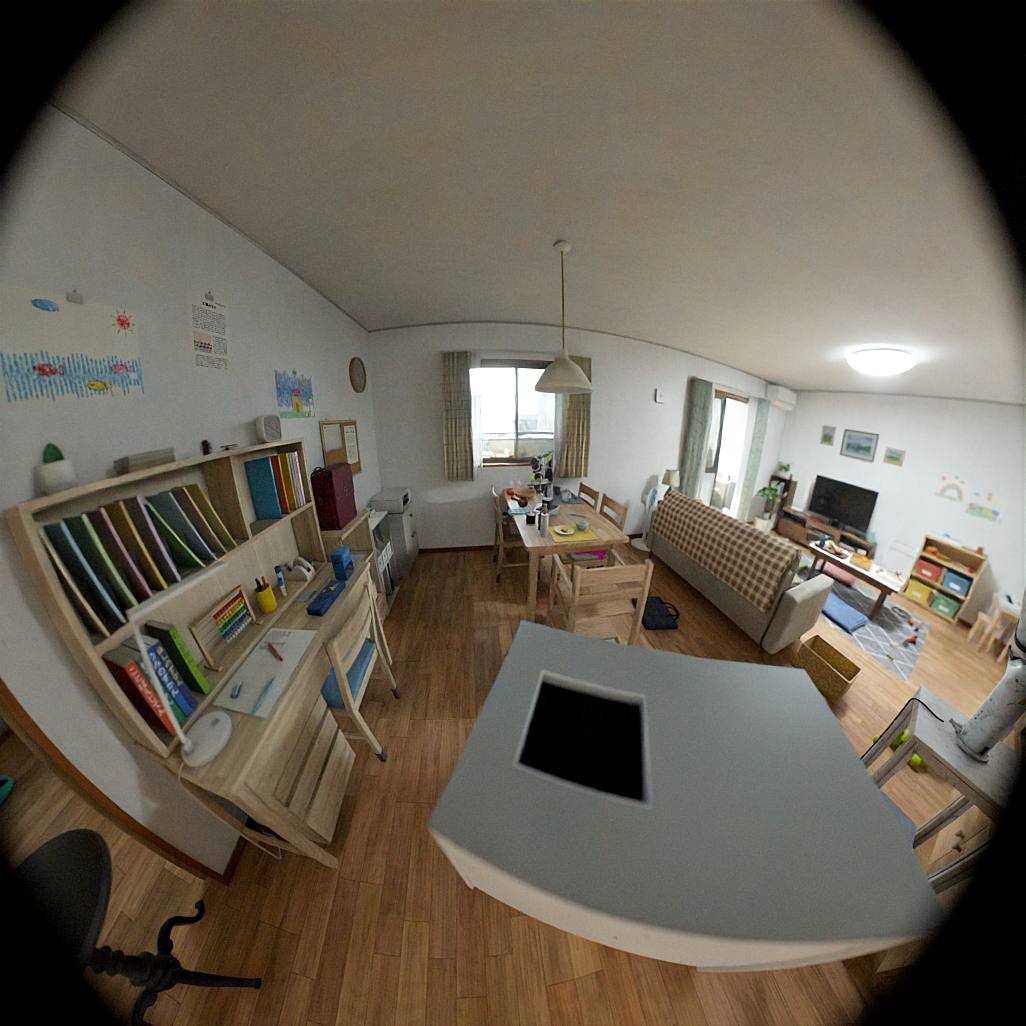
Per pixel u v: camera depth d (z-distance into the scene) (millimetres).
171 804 312
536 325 2447
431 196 795
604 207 821
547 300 1895
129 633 335
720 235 752
